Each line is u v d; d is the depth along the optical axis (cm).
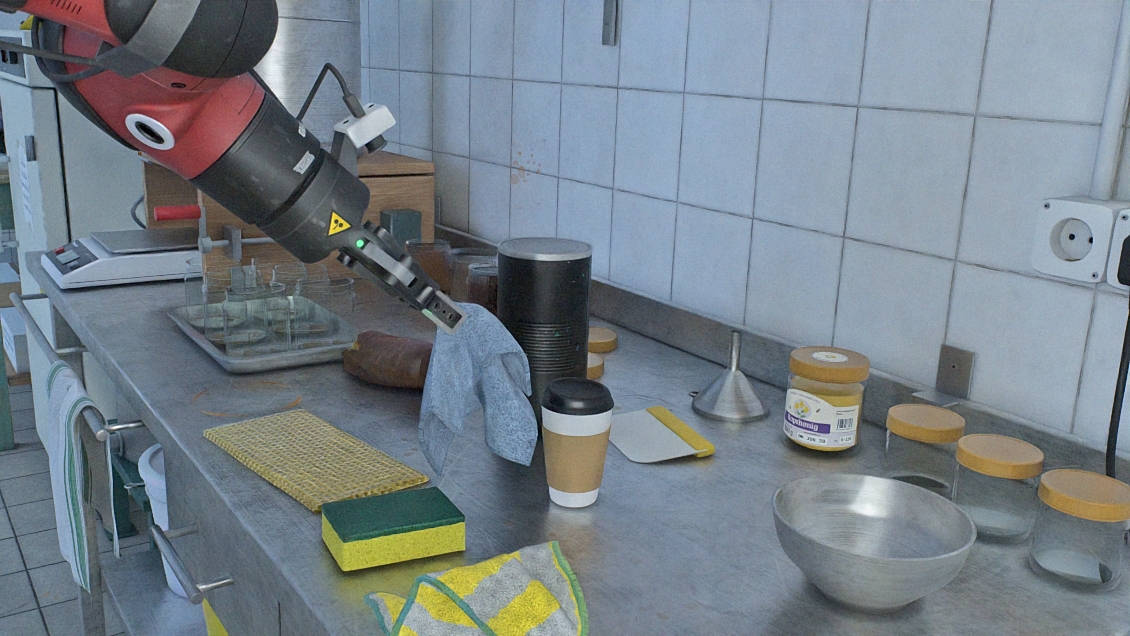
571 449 88.1
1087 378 95.9
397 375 117.2
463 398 83.9
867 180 114.1
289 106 168.1
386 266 72.9
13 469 298.1
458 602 67.7
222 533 99.9
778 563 82.1
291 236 71.8
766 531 87.6
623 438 106.7
